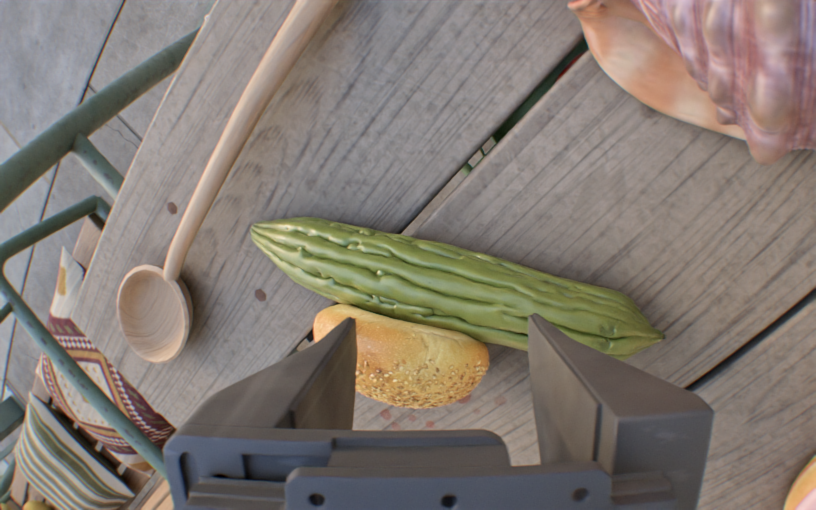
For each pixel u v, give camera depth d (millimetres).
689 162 228
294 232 279
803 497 242
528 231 265
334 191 289
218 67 283
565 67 627
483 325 249
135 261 359
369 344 238
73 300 823
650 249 249
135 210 341
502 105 245
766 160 157
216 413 112
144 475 1105
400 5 241
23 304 651
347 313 251
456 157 262
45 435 1055
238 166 302
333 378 150
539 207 259
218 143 275
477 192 266
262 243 291
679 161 229
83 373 656
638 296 259
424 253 256
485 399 310
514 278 247
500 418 312
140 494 1950
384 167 275
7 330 1859
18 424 2070
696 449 106
